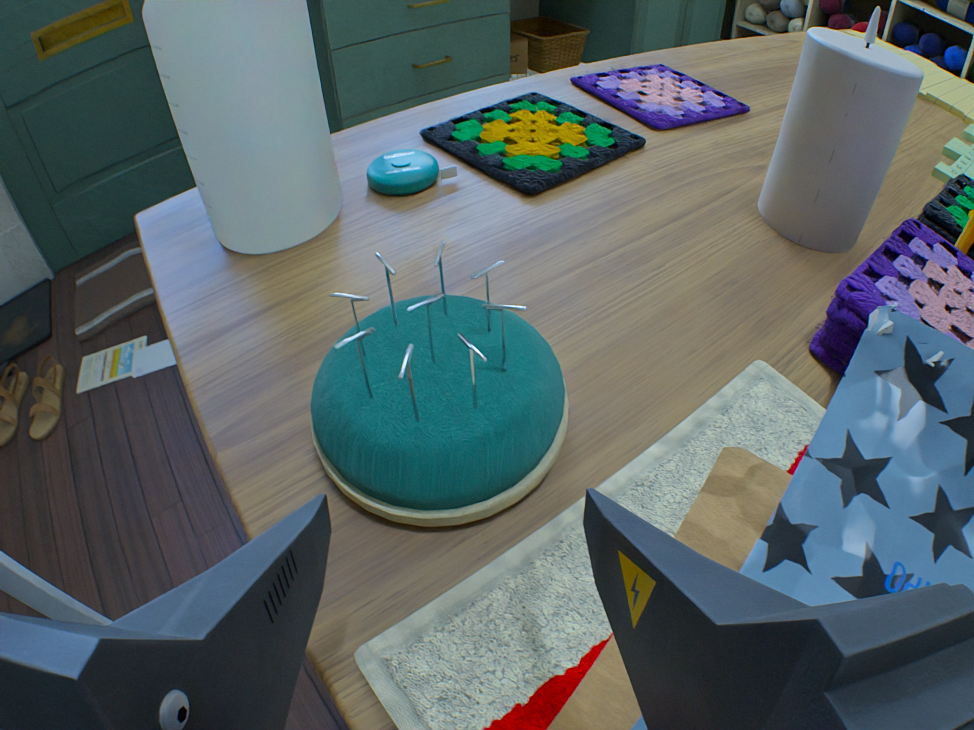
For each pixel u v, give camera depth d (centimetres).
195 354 25.8
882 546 17.7
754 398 23.0
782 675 5.4
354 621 17.4
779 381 23.7
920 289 23.2
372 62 131.3
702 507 19.4
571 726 14.5
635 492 20.2
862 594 16.5
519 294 28.3
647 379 24.4
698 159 38.8
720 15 198.1
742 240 31.7
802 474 20.0
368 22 123.0
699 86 48.4
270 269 30.2
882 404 20.8
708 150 39.9
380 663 16.0
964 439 18.5
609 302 27.8
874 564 17.2
